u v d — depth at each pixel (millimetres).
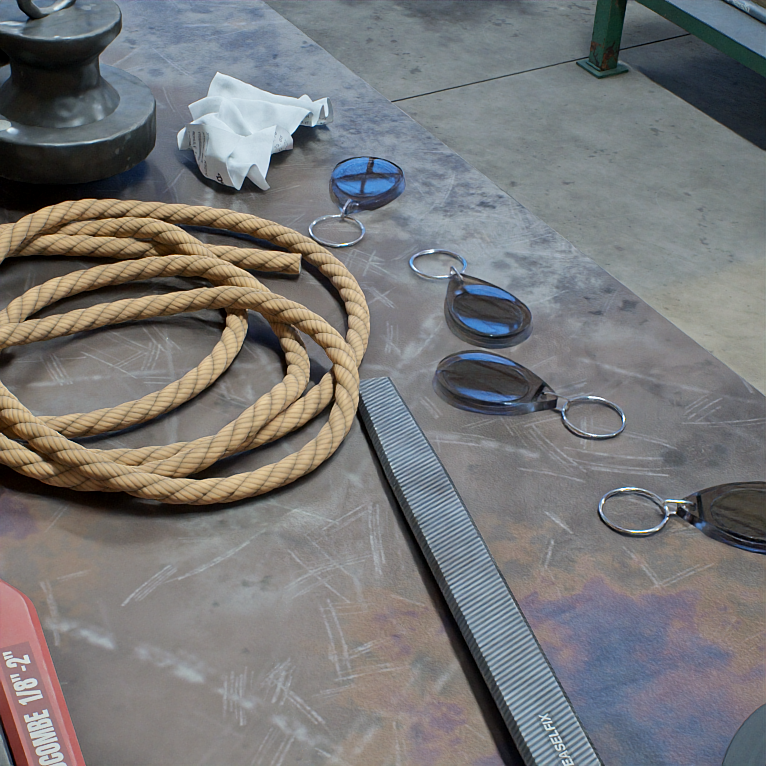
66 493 648
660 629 605
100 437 678
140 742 548
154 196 839
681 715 571
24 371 712
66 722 520
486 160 2738
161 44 986
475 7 3249
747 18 2778
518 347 748
